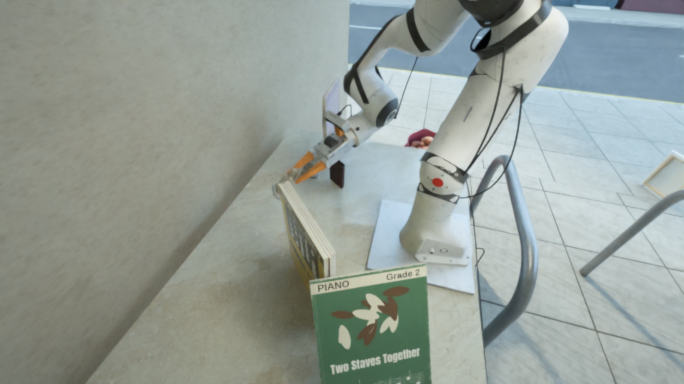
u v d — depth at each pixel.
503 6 0.406
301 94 1.530
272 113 1.265
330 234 0.897
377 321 0.529
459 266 0.804
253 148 1.172
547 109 3.535
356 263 0.818
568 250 1.887
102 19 0.542
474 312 0.716
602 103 3.711
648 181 2.381
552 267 1.782
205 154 0.900
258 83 1.106
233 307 0.712
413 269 0.526
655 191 2.322
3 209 0.463
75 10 0.499
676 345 1.445
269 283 0.764
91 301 0.640
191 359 0.622
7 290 0.490
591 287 1.684
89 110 0.554
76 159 0.550
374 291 0.519
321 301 0.504
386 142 2.863
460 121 0.540
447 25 0.535
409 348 0.549
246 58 0.999
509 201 2.238
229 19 0.875
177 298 0.727
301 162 0.817
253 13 0.983
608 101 3.764
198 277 0.773
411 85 4.040
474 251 1.863
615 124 3.271
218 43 0.852
